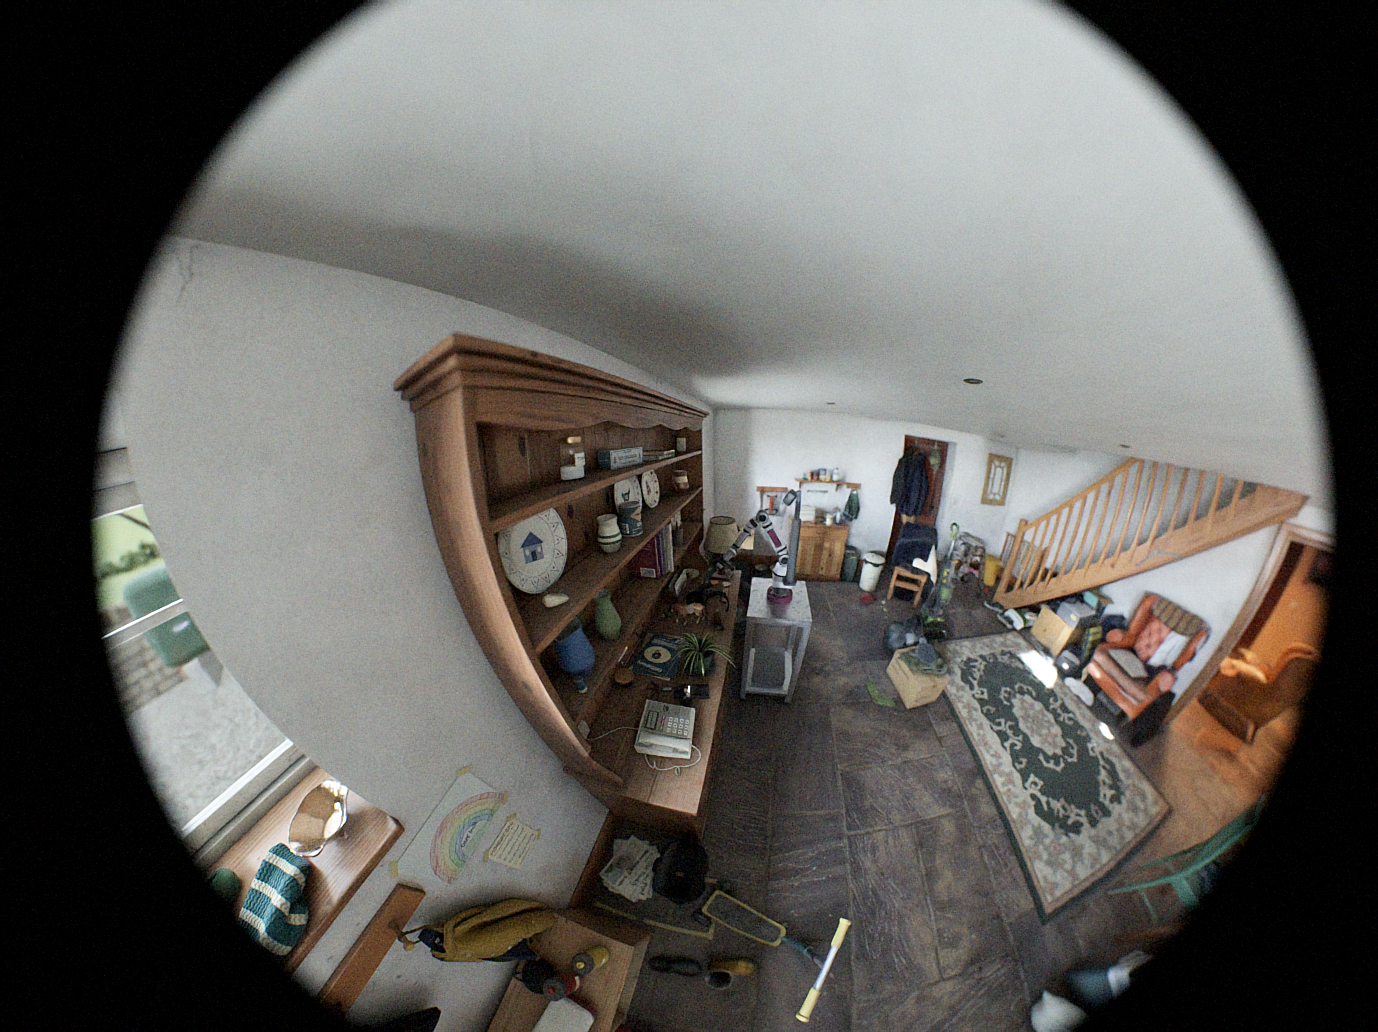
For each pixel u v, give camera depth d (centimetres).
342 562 16.2
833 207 19.3
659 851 71.5
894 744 119.8
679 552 142.5
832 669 198.1
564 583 62.1
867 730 136.2
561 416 44.9
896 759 108.9
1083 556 135.9
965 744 98.6
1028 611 188.3
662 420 99.8
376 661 19.1
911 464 282.0
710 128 9.3
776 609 154.9
